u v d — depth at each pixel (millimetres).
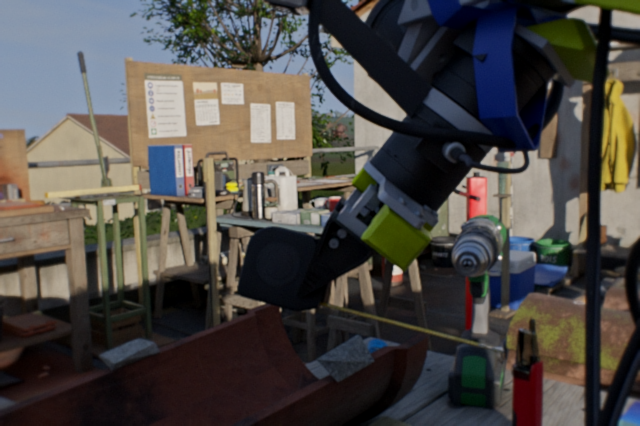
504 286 4119
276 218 3345
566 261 5308
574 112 5412
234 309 4326
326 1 365
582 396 810
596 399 320
